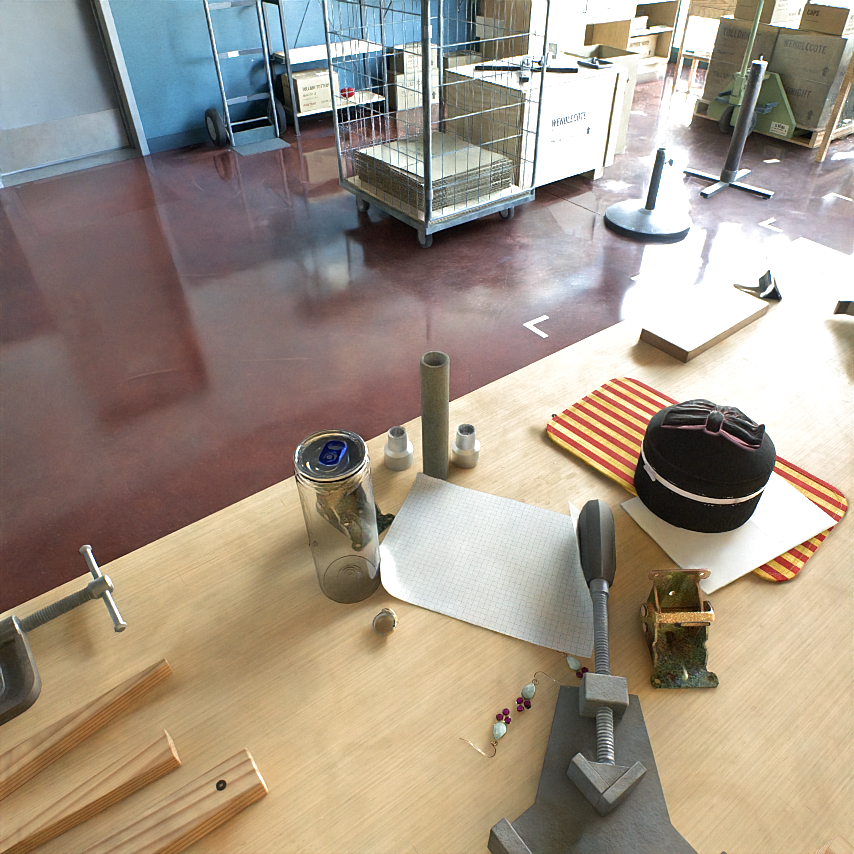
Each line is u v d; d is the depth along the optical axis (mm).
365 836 414
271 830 417
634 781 405
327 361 2384
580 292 2754
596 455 684
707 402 616
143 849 389
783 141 4365
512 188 3230
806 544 588
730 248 3073
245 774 425
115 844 391
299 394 2234
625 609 543
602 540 552
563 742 452
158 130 4262
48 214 3533
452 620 538
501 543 598
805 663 501
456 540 603
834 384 779
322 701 486
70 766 448
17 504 1852
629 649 515
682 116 4829
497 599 553
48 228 3383
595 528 563
